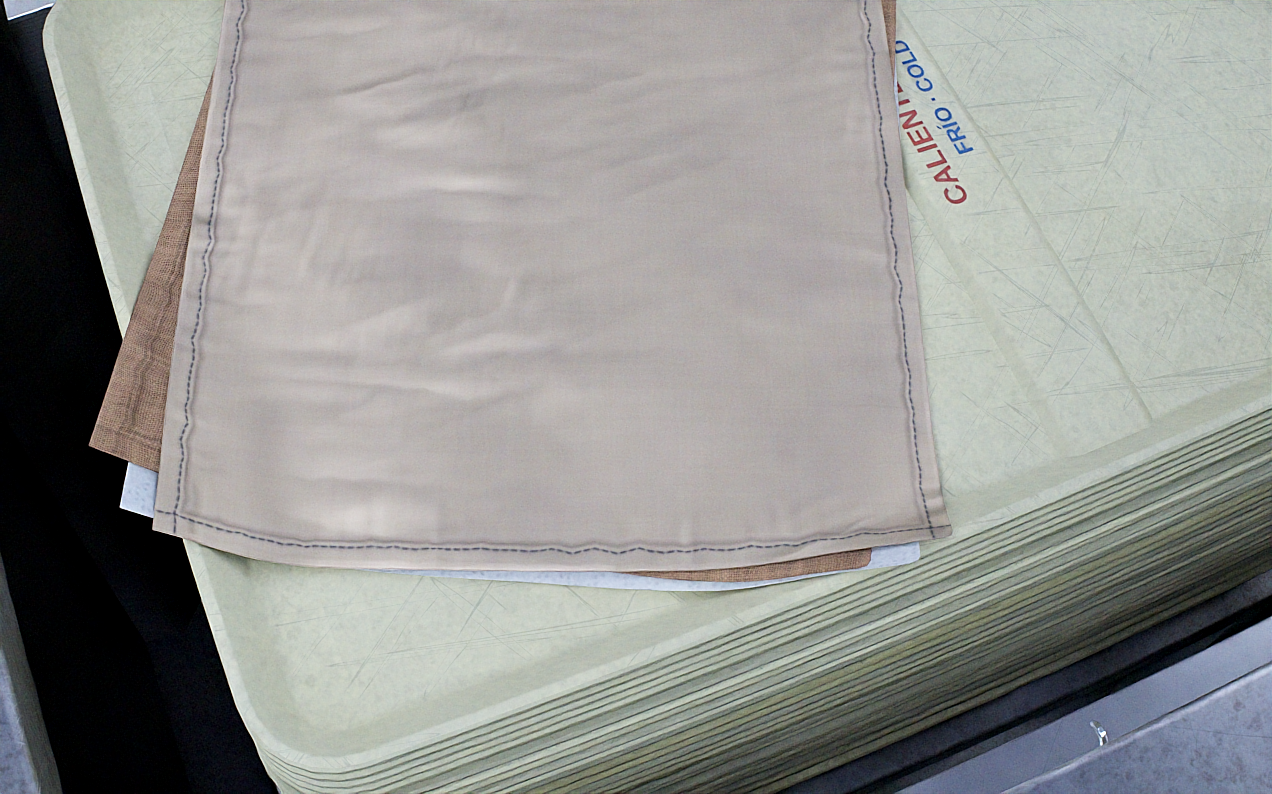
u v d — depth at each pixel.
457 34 0.595
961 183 0.565
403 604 0.496
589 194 0.562
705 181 0.565
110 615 1.074
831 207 0.561
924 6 0.609
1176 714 0.480
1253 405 0.511
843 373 0.530
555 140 0.573
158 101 0.585
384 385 0.527
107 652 0.993
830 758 0.741
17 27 0.749
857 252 0.552
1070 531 0.547
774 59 0.591
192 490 0.495
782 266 0.549
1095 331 0.537
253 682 0.471
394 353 0.533
